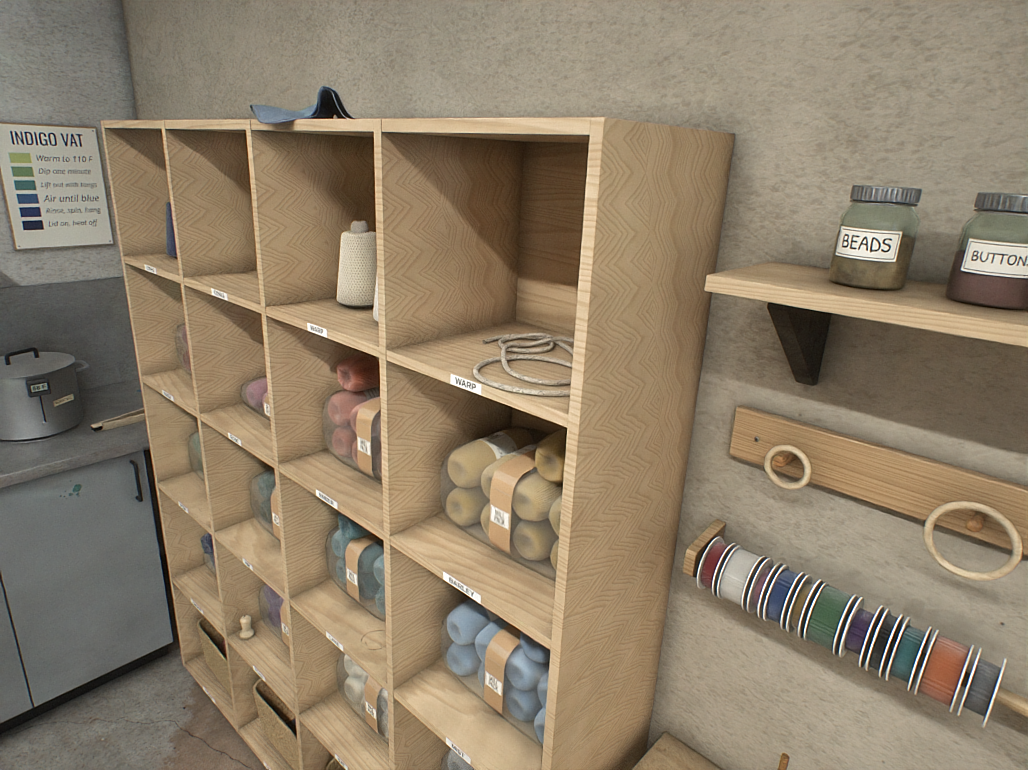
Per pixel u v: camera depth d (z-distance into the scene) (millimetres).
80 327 2367
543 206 1174
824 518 957
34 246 2204
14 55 2050
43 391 1956
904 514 881
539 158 1157
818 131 853
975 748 884
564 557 882
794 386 945
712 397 1037
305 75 1592
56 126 2166
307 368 1414
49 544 1952
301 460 1442
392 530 1175
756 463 990
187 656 2258
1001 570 771
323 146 1312
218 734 2092
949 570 808
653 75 989
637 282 832
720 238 973
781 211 905
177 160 1481
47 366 1997
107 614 2132
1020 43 702
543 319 1231
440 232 1082
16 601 1925
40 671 2024
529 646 1140
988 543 822
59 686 2077
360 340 1106
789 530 997
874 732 974
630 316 840
